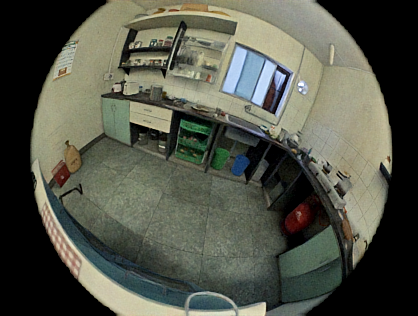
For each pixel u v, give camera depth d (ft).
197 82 5.041
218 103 5.542
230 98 5.344
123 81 4.692
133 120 4.347
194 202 4.071
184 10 2.030
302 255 1.662
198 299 0.436
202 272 2.043
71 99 1.613
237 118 5.486
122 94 4.045
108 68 3.096
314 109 4.514
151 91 3.746
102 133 4.704
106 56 2.428
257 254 2.770
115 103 3.892
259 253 2.807
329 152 3.264
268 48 3.606
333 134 3.082
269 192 5.463
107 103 3.865
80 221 1.366
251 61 4.371
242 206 4.530
